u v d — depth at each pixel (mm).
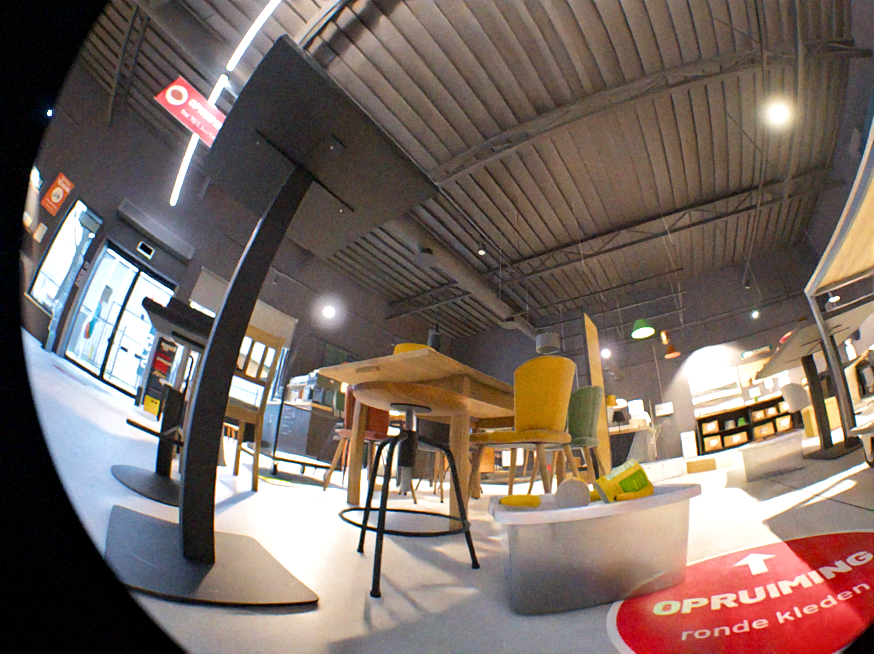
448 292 8428
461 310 9317
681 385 6860
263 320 5345
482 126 4429
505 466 8006
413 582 496
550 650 248
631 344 8031
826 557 233
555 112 4073
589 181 5279
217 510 533
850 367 3368
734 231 6347
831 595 129
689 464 2708
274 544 488
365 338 7851
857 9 1417
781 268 6638
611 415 7366
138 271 3064
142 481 351
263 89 509
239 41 2478
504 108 4107
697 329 7280
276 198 642
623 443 4221
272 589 264
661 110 3992
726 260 7223
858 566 143
